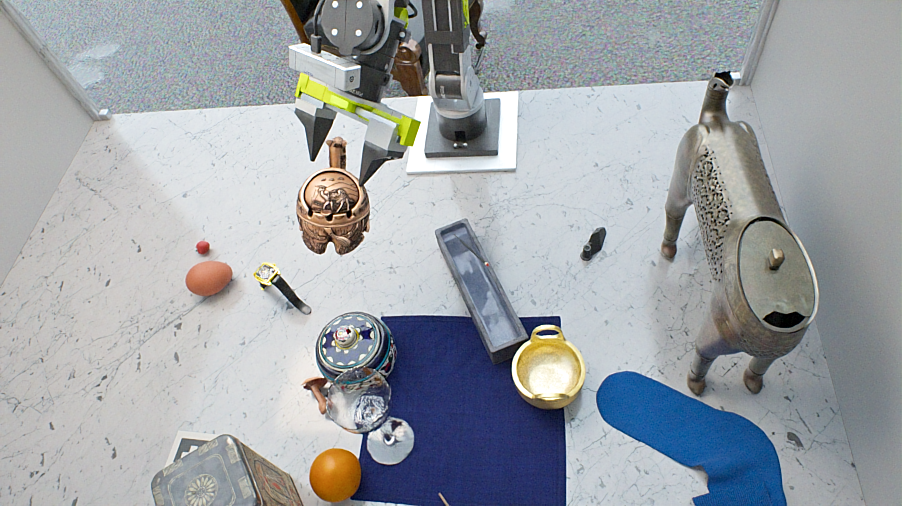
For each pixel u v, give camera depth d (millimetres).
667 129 1101
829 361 818
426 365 910
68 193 1245
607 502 768
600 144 1105
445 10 938
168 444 901
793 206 936
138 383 967
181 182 1212
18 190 1167
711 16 2614
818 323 851
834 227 801
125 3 3413
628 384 847
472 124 1096
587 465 797
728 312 668
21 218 1174
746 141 742
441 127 1121
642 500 763
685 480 769
